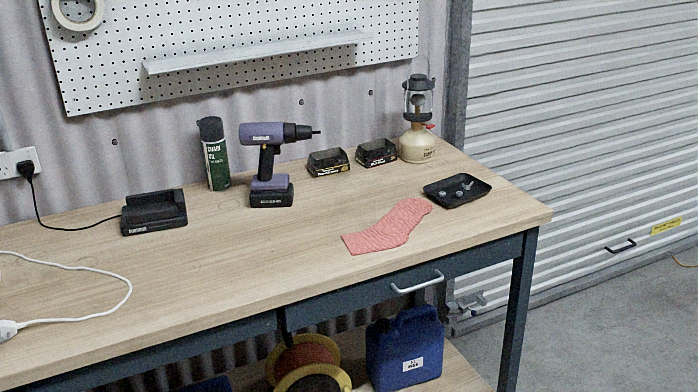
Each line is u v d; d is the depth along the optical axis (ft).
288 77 5.562
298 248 4.632
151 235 4.856
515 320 5.552
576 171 7.749
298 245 4.668
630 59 7.314
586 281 8.680
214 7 5.012
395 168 5.789
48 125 4.964
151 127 5.310
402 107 6.350
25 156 4.896
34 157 4.930
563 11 6.549
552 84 6.981
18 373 3.557
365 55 5.806
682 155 8.609
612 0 6.835
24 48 4.651
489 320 8.077
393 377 6.299
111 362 3.881
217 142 5.257
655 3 7.100
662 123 8.149
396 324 6.217
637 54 7.366
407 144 5.801
